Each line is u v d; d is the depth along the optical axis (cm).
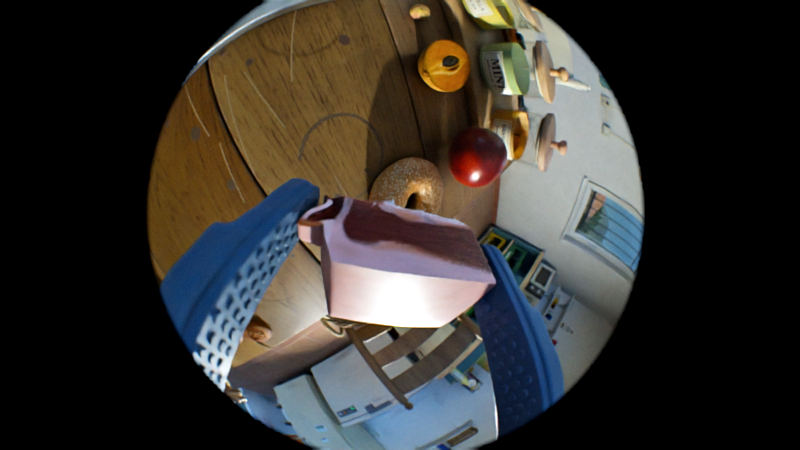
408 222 6.3
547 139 14.7
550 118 13.9
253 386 104.3
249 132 9.0
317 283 17.5
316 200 6.1
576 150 94.9
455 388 134.3
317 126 11.8
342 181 14.9
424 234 6.0
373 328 58.8
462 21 11.7
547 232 163.3
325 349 146.2
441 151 20.2
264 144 10.1
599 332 84.9
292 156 11.7
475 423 86.0
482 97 18.3
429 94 16.0
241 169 9.7
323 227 5.1
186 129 5.4
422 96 15.7
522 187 168.2
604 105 45.7
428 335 54.4
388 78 13.0
